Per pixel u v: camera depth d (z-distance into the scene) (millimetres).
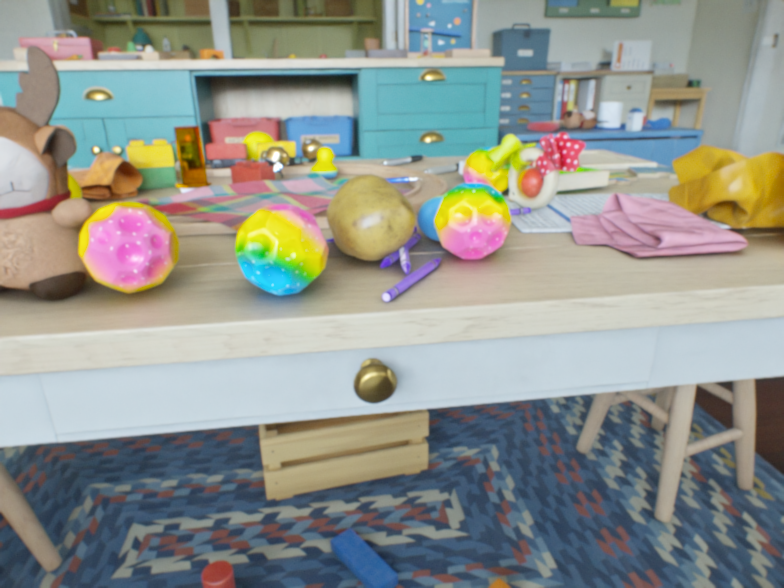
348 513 936
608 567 824
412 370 444
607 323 406
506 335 397
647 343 467
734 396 930
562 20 4399
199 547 870
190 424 439
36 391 411
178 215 629
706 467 1033
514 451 1087
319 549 865
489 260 482
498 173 706
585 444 1064
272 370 426
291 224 385
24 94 380
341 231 460
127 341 358
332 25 5003
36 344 350
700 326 476
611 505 945
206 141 2116
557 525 904
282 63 1945
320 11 4965
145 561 848
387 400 450
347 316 374
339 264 477
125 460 1076
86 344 355
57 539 891
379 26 4717
